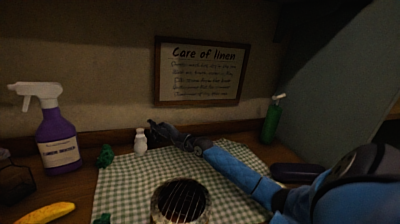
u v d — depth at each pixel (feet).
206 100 2.722
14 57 1.821
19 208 1.599
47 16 1.774
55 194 1.735
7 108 1.974
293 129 2.805
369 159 0.629
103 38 1.994
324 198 0.593
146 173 2.081
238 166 1.826
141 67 2.258
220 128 2.976
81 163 2.061
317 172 2.223
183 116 2.764
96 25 1.926
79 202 1.686
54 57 1.920
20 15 1.717
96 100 2.236
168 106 2.608
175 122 2.759
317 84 2.415
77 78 2.068
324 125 2.355
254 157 2.571
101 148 2.378
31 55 1.854
